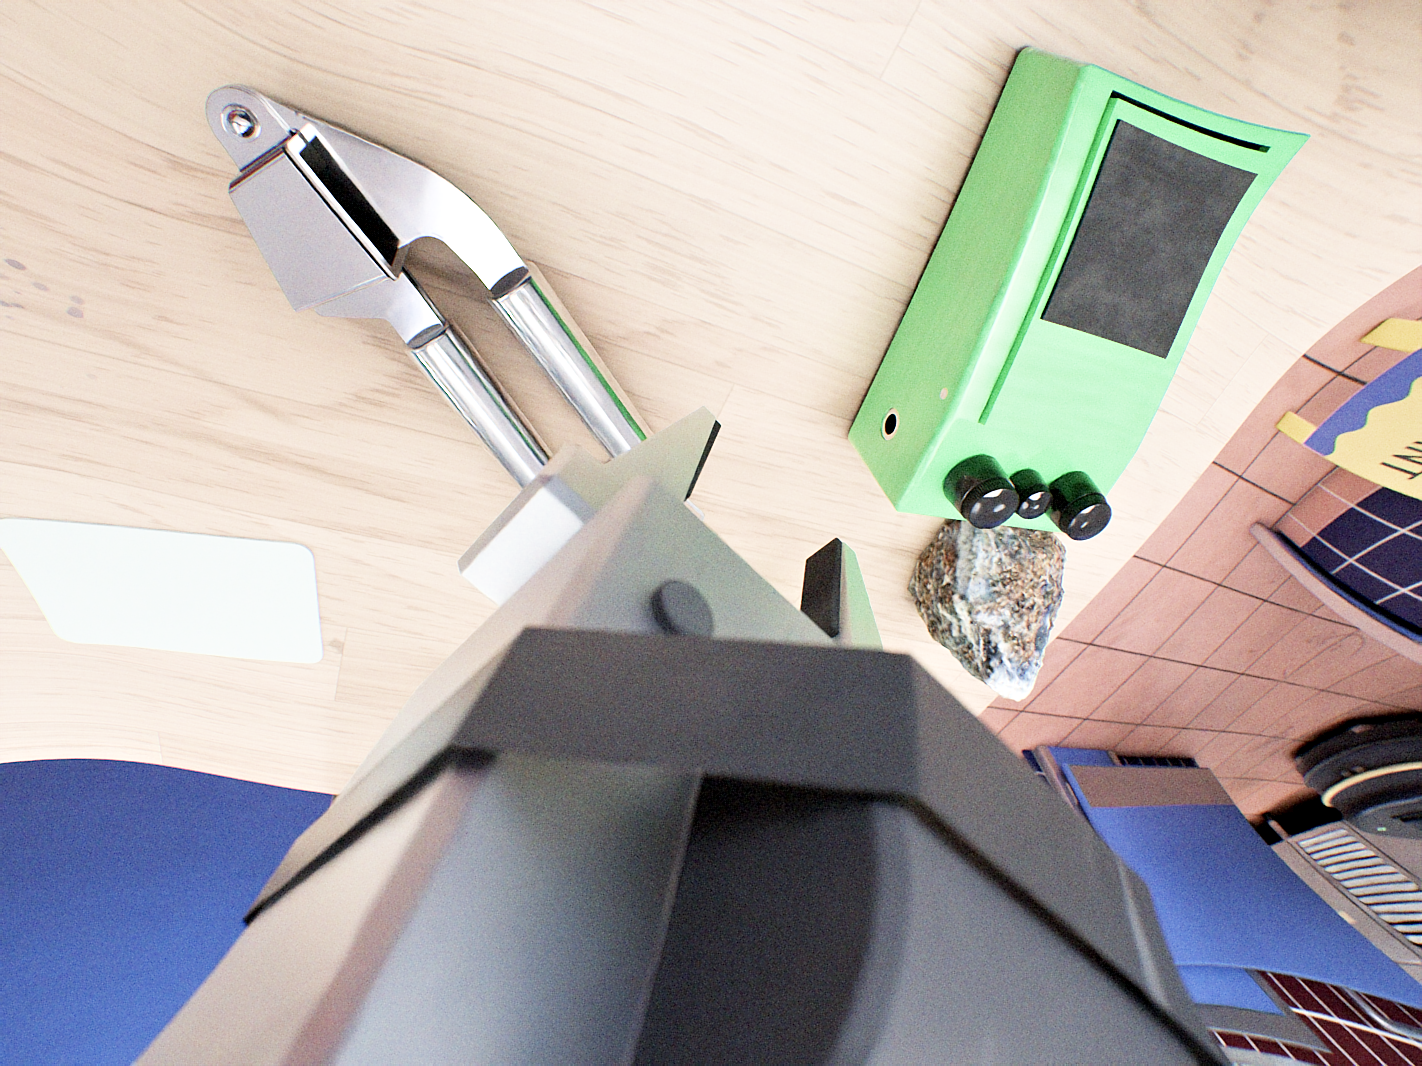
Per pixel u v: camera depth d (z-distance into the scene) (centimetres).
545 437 22.3
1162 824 215.5
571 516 8.5
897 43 16.6
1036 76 16.2
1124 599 184.9
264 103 13.9
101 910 95.8
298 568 23.7
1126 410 19.9
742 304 20.6
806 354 22.0
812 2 15.8
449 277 18.7
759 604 7.2
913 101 17.7
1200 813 229.0
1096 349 18.6
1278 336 24.5
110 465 20.0
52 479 20.0
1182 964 174.2
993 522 19.8
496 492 23.3
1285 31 18.0
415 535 23.8
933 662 33.6
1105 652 199.8
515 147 16.9
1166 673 215.9
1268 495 169.6
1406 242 22.9
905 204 19.5
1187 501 164.5
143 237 16.3
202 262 17.0
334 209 14.9
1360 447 140.5
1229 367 25.1
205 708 27.5
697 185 18.3
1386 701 264.9
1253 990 181.8
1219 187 16.6
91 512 20.9
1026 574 26.0
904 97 17.6
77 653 24.5
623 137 17.2
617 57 16.0
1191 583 186.9
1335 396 150.8
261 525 22.5
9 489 20.0
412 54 15.1
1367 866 308.3
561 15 15.2
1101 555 30.7
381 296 17.3
